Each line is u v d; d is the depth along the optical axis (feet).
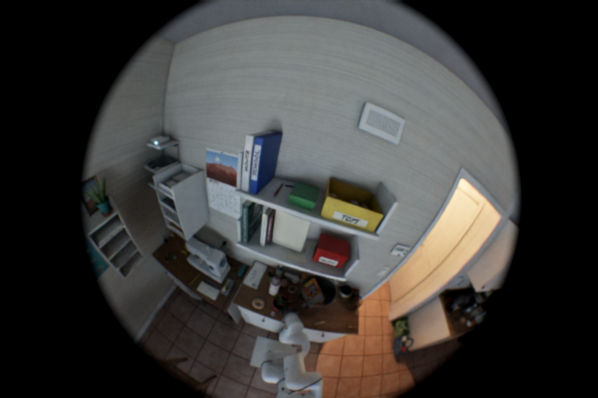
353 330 2.544
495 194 1.410
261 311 2.693
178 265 3.219
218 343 3.027
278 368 1.197
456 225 3.659
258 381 2.156
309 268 2.450
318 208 2.071
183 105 2.221
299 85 1.804
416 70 1.194
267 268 3.795
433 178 1.919
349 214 1.825
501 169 1.131
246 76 1.827
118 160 1.490
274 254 2.544
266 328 3.845
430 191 2.035
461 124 1.289
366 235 1.828
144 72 1.158
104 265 1.086
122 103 1.059
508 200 1.225
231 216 3.331
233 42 1.470
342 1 0.672
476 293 2.202
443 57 0.780
